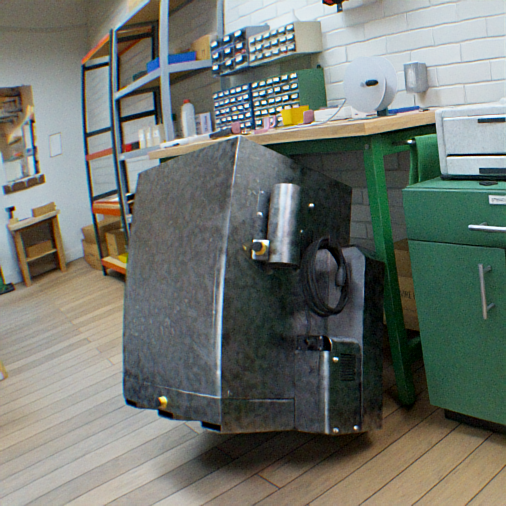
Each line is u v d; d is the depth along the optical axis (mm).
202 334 1235
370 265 1563
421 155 1592
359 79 1624
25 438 1454
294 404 1401
